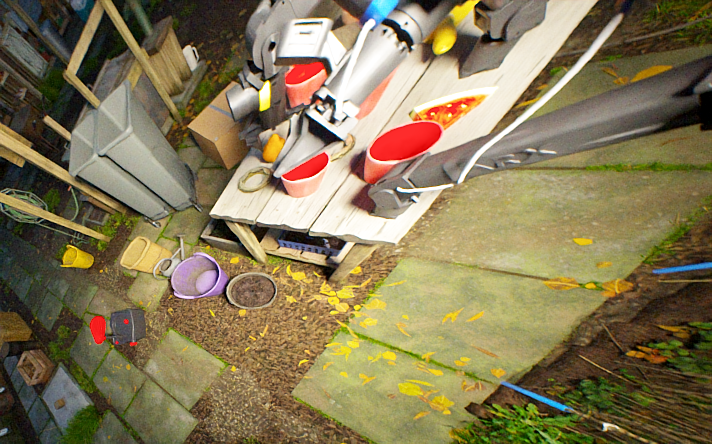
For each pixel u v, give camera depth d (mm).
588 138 193
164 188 1396
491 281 852
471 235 904
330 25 183
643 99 164
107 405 1898
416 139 389
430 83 441
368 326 1031
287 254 1086
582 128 189
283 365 1200
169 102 1873
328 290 1145
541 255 799
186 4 2380
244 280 1203
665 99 156
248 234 877
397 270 1011
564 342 742
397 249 1025
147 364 1734
